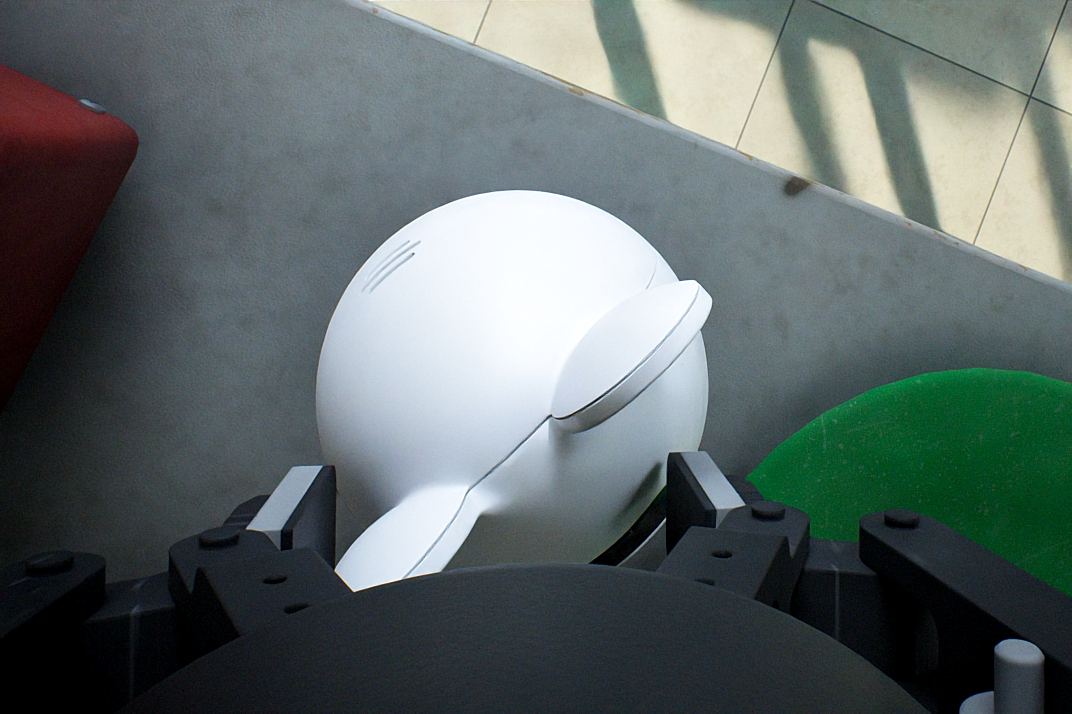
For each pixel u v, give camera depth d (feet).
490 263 0.618
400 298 0.616
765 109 3.955
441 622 0.170
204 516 0.847
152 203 0.830
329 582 0.354
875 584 0.451
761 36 3.940
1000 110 4.129
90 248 0.823
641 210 0.901
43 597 0.378
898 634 0.449
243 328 0.846
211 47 0.833
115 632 0.400
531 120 0.881
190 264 0.837
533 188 0.884
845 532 0.934
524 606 0.175
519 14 3.775
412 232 0.683
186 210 0.835
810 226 0.929
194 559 0.418
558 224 0.666
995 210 4.143
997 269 0.964
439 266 0.624
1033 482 0.955
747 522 0.470
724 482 0.544
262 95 0.841
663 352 0.510
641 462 0.598
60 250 0.730
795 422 0.935
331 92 0.851
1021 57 4.135
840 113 4.010
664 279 0.691
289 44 0.844
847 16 3.998
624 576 0.194
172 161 0.831
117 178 0.772
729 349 0.921
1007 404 0.919
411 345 0.587
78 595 0.391
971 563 0.421
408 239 0.673
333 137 0.853
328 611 0.183
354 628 0.173
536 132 0.882
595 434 0.566
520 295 0.597
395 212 0.864
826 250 0.933
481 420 0.551
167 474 0.841
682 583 0.197
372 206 0.861
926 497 0.946
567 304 0.601
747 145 3.949
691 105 3.903
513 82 0.877
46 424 0.823
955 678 0.391
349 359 0.618
